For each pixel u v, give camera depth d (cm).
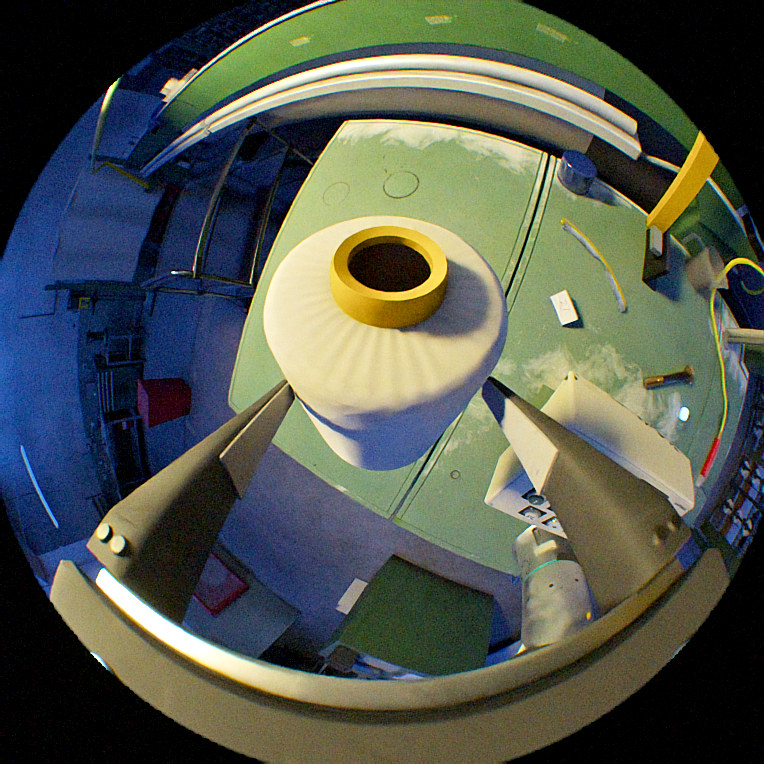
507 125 55.2
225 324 192.7
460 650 85.6
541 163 33.7
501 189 38.3
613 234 31.0
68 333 145.6
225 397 200.6
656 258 23.7
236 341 188.8
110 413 265.2
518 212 38.1
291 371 7.4
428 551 151.1
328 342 7.4
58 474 128.8
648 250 26.6
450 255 9.0
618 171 37.7
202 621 134.0
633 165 28.0
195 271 74.8
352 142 47.0
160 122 30.4
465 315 7.9
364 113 80.9
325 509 175.1
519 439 6.8
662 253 21.3
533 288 39.5
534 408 6.9
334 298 8.0
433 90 46.8
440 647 87.7
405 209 45.4
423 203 44.1
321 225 52.0
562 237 35.8
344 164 48.5
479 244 41.7
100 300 191.6
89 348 196.1
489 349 7.6
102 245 88.9
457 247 9.1
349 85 28.0
